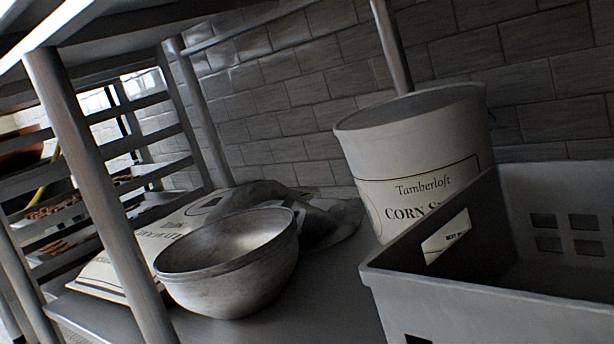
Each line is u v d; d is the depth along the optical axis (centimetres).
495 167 68.9
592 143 88.3
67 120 56.8
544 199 66.1
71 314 108.6
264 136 151.5
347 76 120.6
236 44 144.3
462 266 63.2
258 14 133.5
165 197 171.4
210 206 119.6
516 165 67.1
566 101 88.6
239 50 144.4
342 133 75.7
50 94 56.0
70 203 150.3
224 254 96.5
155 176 150.9
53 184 196.4
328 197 142.0
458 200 63.1
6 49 65.9
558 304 36.5
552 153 93.7
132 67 147.5
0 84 75.8
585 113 87.2
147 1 72.2
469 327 44.3
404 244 56.2
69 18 45.7
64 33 51.5
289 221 90.1
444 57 101.4
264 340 73.9
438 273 60.0
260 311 83.0
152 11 79.7
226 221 97.3
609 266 63.3
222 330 80.8
